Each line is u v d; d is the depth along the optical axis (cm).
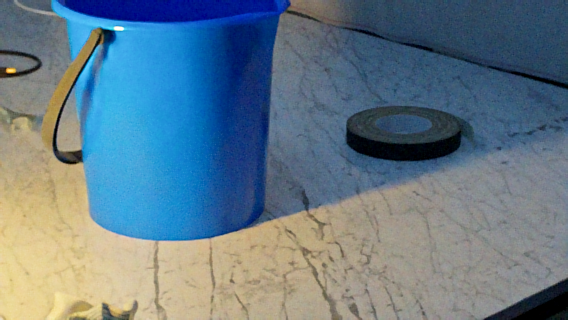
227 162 167.5
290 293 156.3
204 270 161.7
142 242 168.9
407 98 218.3
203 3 182.2
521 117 210.1
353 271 161.5
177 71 160.9
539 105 215.2
